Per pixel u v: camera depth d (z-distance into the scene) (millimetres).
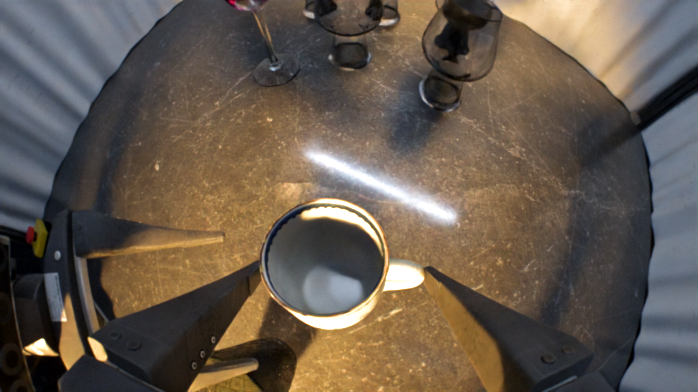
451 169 330
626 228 290
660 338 157
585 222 301
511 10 423
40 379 336
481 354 65
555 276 282
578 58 405
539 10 372
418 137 343
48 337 54
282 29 418
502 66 386
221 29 434
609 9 219
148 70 418
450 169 330
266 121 356
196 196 328
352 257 187
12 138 190
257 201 324
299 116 357
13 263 53
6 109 151
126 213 325
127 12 366
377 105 359
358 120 352
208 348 69
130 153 356
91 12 260
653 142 309
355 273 186
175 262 303
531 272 287
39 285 61
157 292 291
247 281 113
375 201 320
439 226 310
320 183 328
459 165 331
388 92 365
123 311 279
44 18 152
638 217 294
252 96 371
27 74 173
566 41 390
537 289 280
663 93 235
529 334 56
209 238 127
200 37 432
